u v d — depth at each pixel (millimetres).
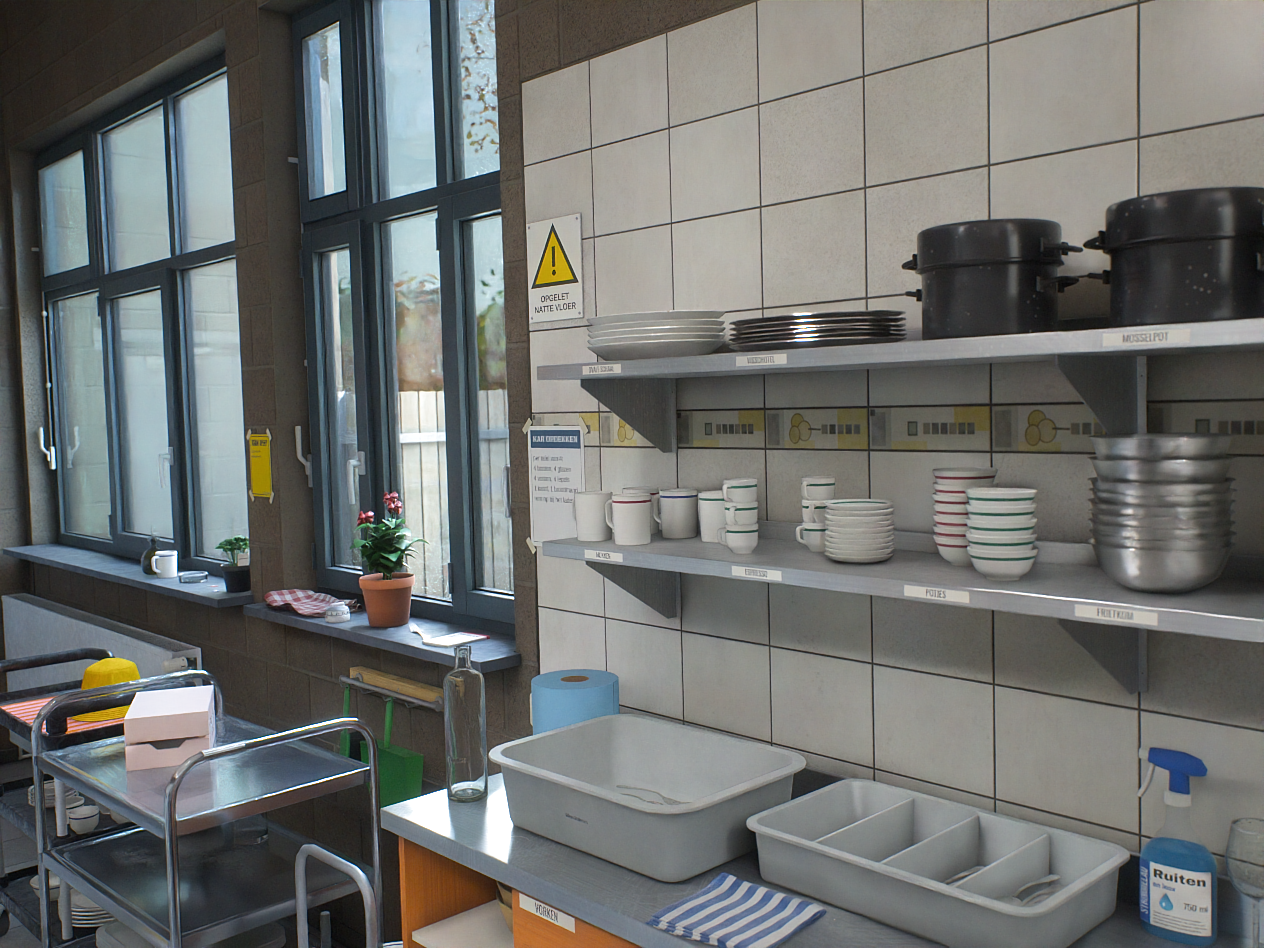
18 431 5835
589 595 2781
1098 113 1832
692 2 2433
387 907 3544
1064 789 1940
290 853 3126
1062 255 1887
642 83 2552
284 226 3883
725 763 2289
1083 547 1878
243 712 4190
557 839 2143
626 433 2655
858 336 1926
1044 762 1963
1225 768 1753
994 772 2033
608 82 2630
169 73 4510
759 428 2370
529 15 2815
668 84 2498
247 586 4139
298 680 3873
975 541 1754
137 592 4855
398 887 3491
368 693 3557
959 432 2041
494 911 2490
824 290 2232
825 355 1867
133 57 4548
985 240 1705
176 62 4371
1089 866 1834
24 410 5793
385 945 2750
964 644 2059
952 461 2054
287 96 3880
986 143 1972
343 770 2963
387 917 3548
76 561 5132
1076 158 1862
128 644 4458
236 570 4100
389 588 3361
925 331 1804
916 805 2061
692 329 2219
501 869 2075
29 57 5412
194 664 4155
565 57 2731
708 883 1955
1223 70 1698
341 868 2471
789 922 1780
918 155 2067
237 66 3933
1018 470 1965
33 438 5819
